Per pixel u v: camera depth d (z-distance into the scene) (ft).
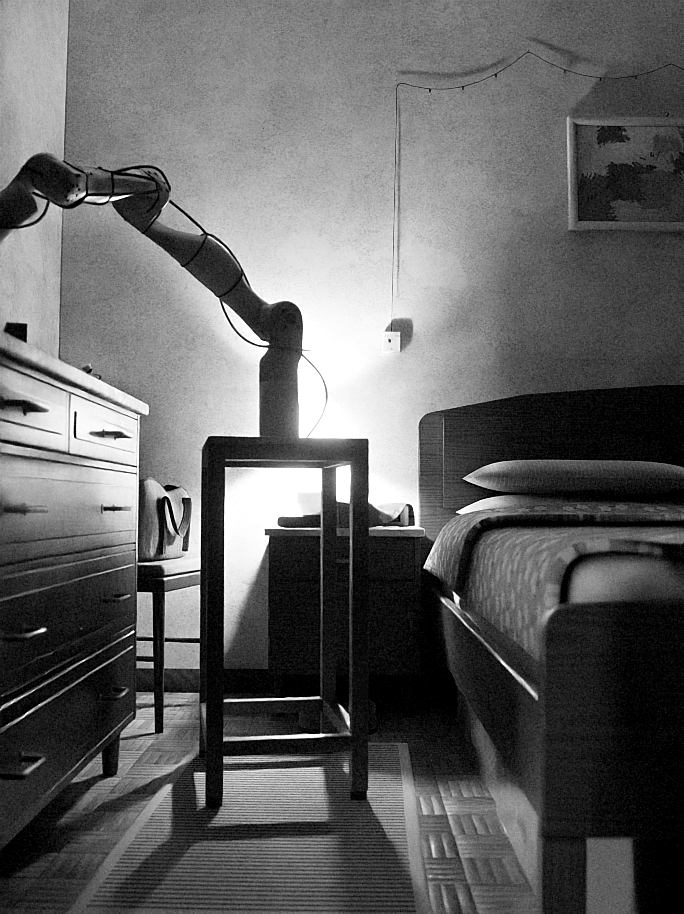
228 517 10.555
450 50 10.816
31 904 4.804
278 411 7.129
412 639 9.019
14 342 4.505
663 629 3.889
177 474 10.588
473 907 4.808
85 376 5.729
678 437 10.337
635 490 8.981
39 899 4.867
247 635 10.482
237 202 10.748
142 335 10.677
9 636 4.450
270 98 10.809
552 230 10.687
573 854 3.837
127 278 10.715
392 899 4.863
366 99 10.795
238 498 10.565
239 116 10.802
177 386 10.641
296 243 10.714
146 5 10.889
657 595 4.027
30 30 9.609
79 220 10.758
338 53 10.829
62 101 10.729
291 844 5.670
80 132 10.815
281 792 6.722
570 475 8.921
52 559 5.314
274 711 7.743
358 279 10.683
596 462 9.056
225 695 10.285
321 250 10.706
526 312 10.640
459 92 10.787
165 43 10.861
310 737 6.503
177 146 10.792
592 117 10.681
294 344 7.218
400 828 5.963
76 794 6.687
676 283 10.638
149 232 6.692
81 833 5.882
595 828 3.848
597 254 10.666
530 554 4.713
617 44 10.797
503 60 10.802
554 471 8.935
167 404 10.632
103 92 10.838
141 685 10.434
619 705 3.874
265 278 10.696
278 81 10.819
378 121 10.780
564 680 3.883
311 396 10.617
